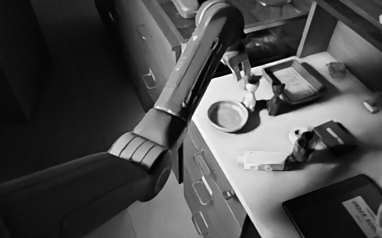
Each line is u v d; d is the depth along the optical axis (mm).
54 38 2510
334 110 1022
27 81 1941
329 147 916
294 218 762
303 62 1176
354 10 950
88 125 1947
